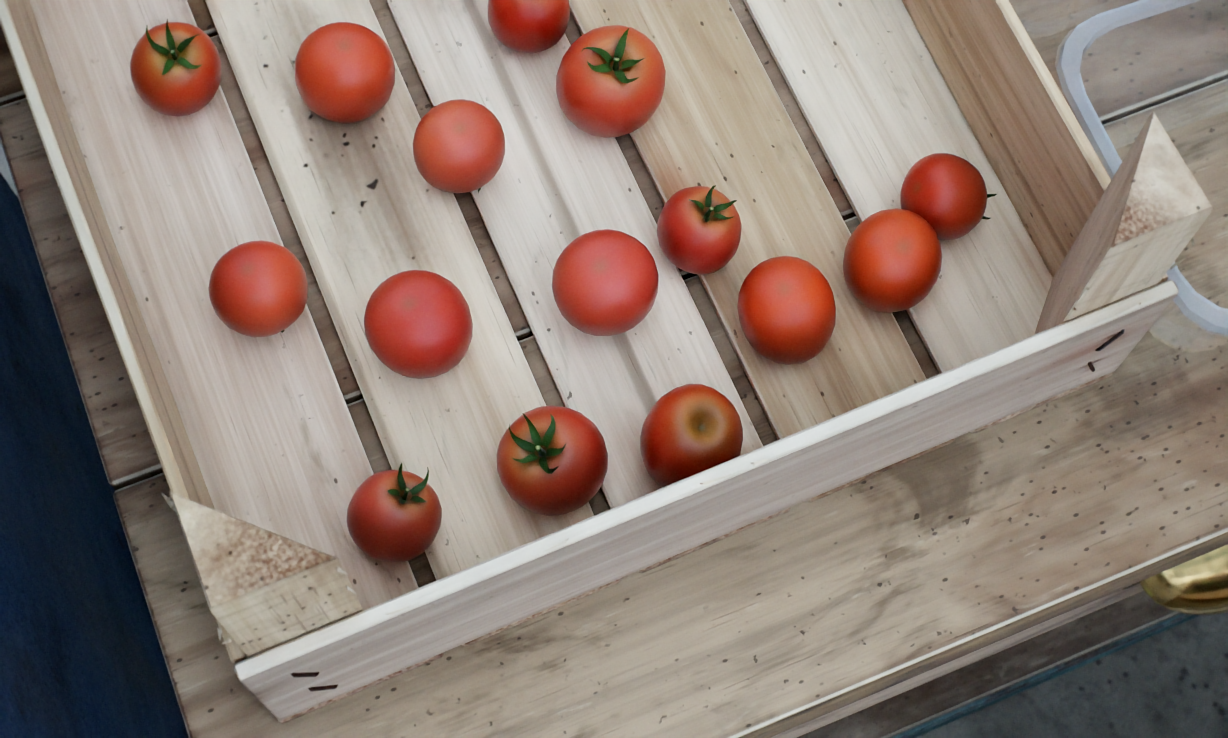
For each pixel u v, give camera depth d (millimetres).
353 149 580
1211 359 567
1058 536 544
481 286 563
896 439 516
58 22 595
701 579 535
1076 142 518
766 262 542
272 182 580
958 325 564
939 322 564
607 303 529
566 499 515
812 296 532
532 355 560
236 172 576
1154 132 462
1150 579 660
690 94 592
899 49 601
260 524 532
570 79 560
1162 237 459
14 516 677
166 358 551
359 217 571
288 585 415
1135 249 459
